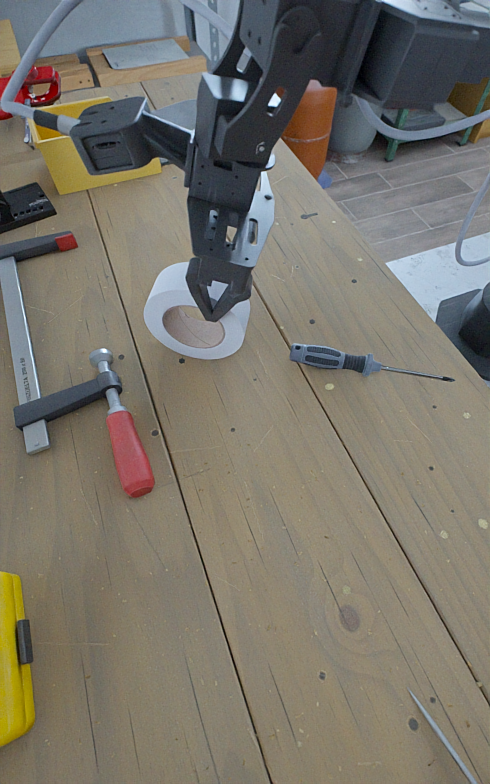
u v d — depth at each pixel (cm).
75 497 35.6
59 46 154.2
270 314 47.6
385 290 49.5
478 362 63.0
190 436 38.8
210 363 43.4
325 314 47.3
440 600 31.5
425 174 205.2
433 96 22.5
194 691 28.4
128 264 51.6
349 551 33.4
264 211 29.1
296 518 34.8
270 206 29.7
